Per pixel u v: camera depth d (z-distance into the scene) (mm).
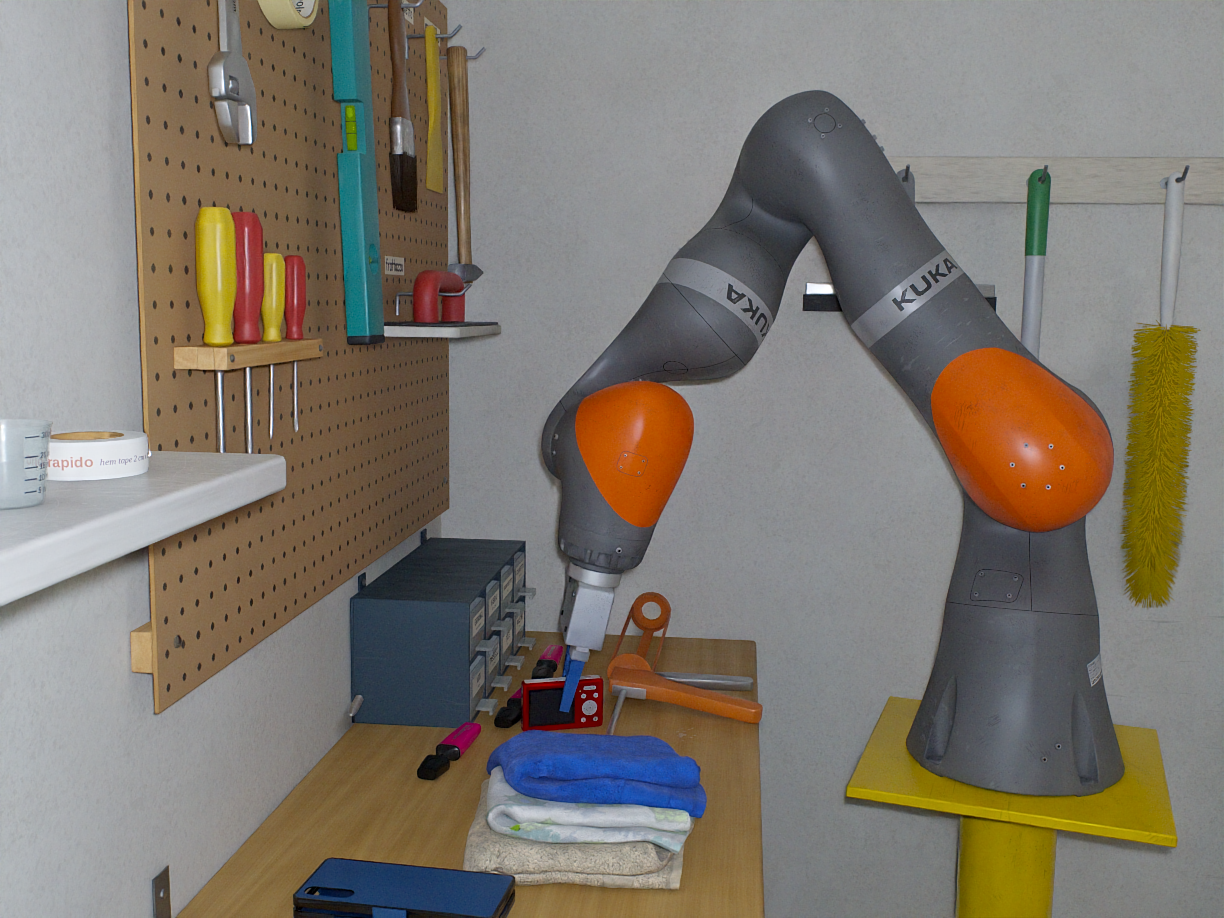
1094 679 1342
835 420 1680
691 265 1314
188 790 964
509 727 1348
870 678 1722
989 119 1608
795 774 1751
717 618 1734
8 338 712
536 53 1658
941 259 1339
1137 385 1582
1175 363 1542
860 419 1676
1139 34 1575
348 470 1267
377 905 919
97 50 800
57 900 781
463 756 1271
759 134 1335
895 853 1751
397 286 1427
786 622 1724
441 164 1468
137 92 810
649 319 1321
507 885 953
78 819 803
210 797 1005
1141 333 1566
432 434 1607
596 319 1697
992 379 1279
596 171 1670
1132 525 1596
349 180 1118
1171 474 1568
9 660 722
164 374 859
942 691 1383
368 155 1140
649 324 1322
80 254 787
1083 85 1590
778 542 1710
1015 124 1605
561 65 1657
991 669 1334
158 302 847
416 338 1516
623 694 1399
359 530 1309
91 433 682
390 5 1263
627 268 1683
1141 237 1607
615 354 1358
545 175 1678
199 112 902
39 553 488
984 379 1282
